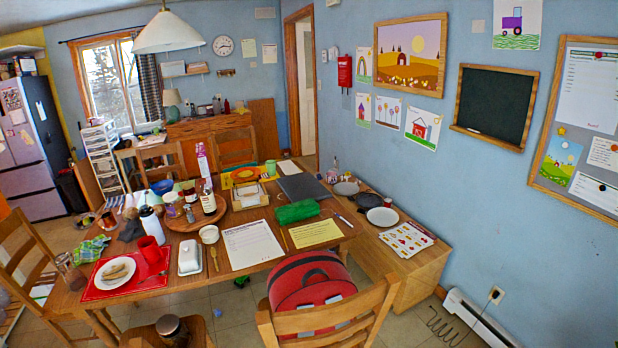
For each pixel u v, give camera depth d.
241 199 1.281
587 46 0.535
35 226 2.171
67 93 2.393
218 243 1.022
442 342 1.167
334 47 2.071
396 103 1.572
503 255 1.010
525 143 0.841
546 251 0.800
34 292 1.182
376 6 1.490
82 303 0.660
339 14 1.916
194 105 3.215
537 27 0.677
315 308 0.525
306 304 0.697
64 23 2.079
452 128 1.157
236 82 3.340
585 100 0.586
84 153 2.746
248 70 3.344
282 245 1.010
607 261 0.568
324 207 1.262
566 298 0.710
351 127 2.170
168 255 0.934
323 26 2.210
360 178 2.204
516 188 0.917
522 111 0.827
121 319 1.302
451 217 1.315
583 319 0.636
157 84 2.821
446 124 1.236
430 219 1.481
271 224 1.146
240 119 3.153
